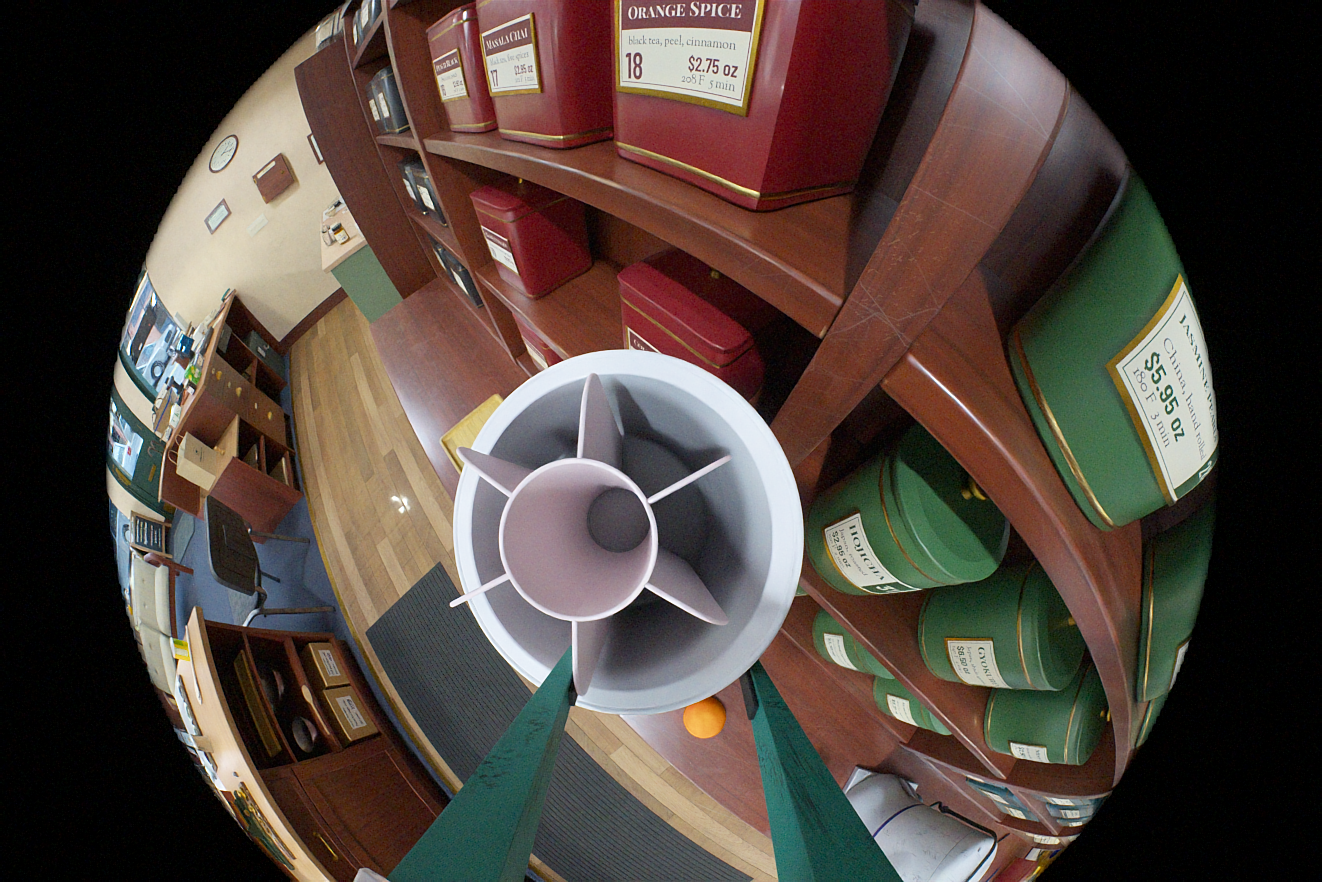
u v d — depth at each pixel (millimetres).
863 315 97
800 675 484
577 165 153
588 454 109
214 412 845
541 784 62
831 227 131
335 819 347
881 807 304
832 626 434
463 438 637
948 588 262
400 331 778
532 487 105
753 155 104
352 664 1075
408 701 1069
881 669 335
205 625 363
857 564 231
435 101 221
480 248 455
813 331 123
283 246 1362
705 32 66
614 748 1088
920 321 82
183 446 639
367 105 318
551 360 576
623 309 271
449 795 901
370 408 1696
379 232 671
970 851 116
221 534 620
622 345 407
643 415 190
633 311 260
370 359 1867
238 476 948
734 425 119
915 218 62
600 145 172
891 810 286
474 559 143
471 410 671
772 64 67
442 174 316
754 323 224
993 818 267
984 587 212
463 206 378
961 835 155
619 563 185
